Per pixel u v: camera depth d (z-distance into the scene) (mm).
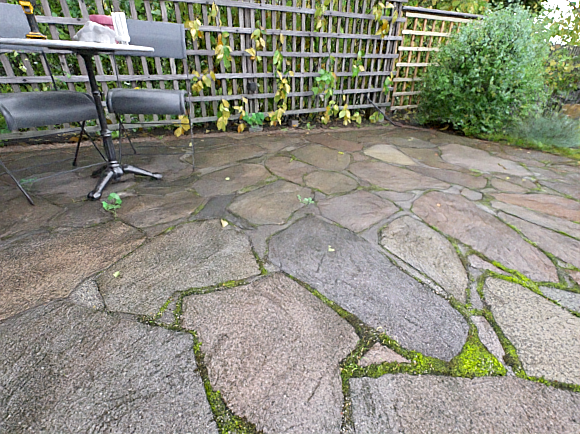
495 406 695
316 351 808
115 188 1732
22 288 976
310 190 1832
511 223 1546
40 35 1235
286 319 904
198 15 2697
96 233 1294
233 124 3597
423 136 3442
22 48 1634
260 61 3151
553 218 1621
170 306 934
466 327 905
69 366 739
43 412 643
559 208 1750
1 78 2168
